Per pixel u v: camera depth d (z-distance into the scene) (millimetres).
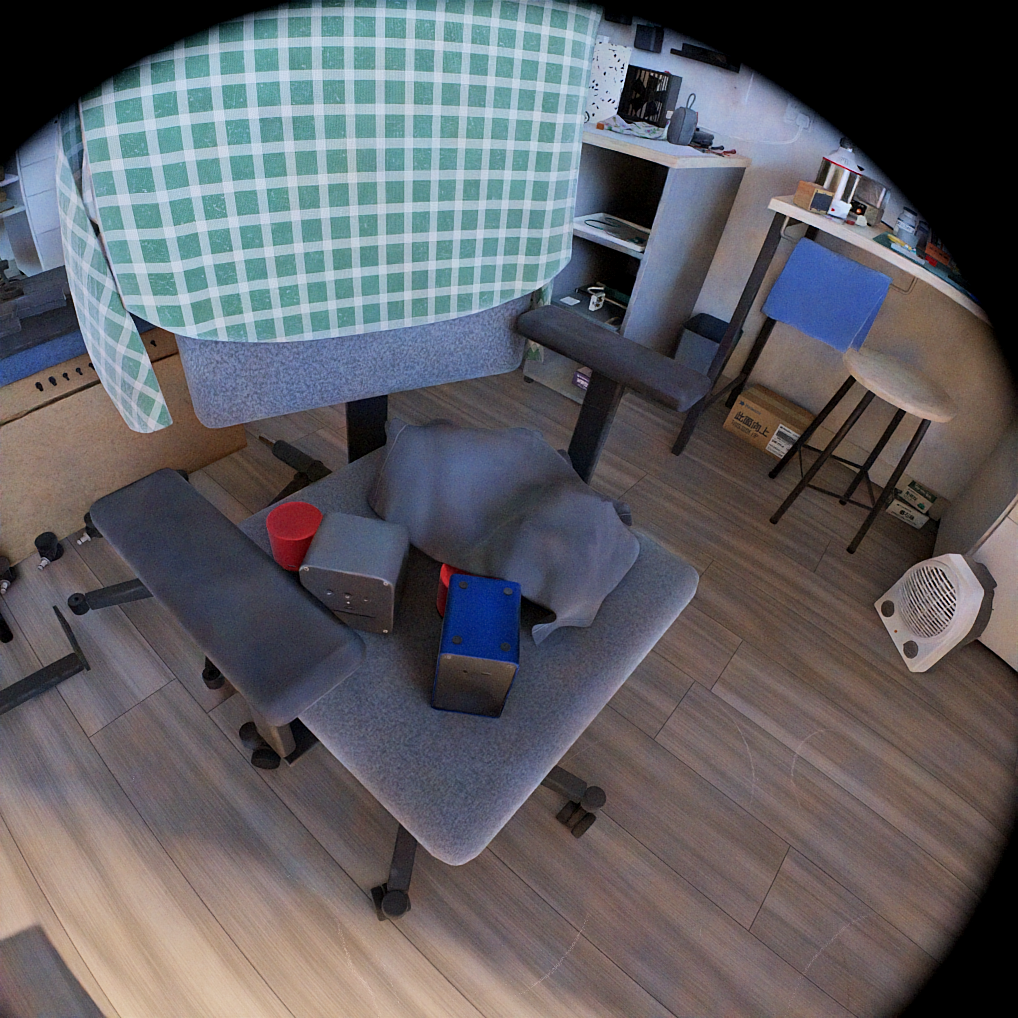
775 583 1328
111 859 808
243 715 988
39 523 1152
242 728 866
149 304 477
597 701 536
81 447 1130
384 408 733
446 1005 730
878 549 1462
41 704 958
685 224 1364
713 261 1677
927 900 845
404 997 733
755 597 1291
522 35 442
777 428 1638
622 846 896
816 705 1105
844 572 1382
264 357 565
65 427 1076
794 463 1695
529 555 513
